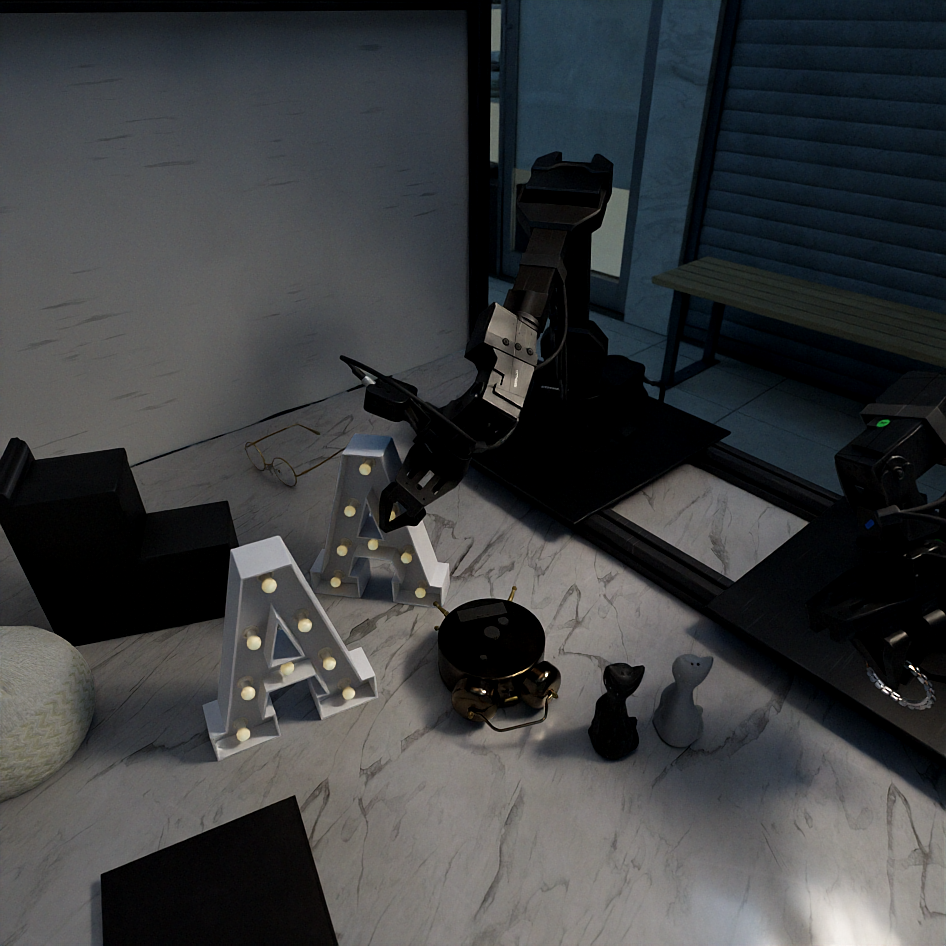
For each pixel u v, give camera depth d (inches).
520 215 32.66
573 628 33.64
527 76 138.86
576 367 43.10
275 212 44.73
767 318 120.16
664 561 35.27
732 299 100.72
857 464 22.11
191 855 24.29
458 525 40.33
